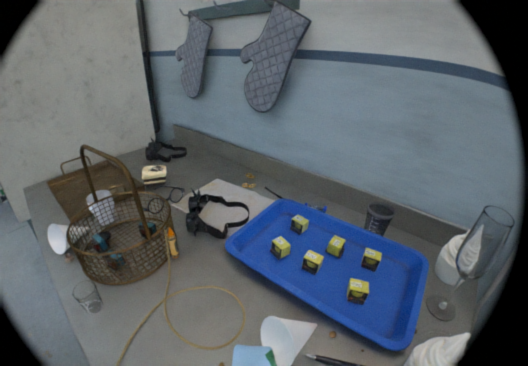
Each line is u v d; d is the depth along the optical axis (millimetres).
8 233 1664
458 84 430
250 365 310
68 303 401
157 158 933
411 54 469
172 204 685
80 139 983
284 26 578
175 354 339
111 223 609
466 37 384
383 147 586
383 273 469
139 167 898
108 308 400
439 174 517
